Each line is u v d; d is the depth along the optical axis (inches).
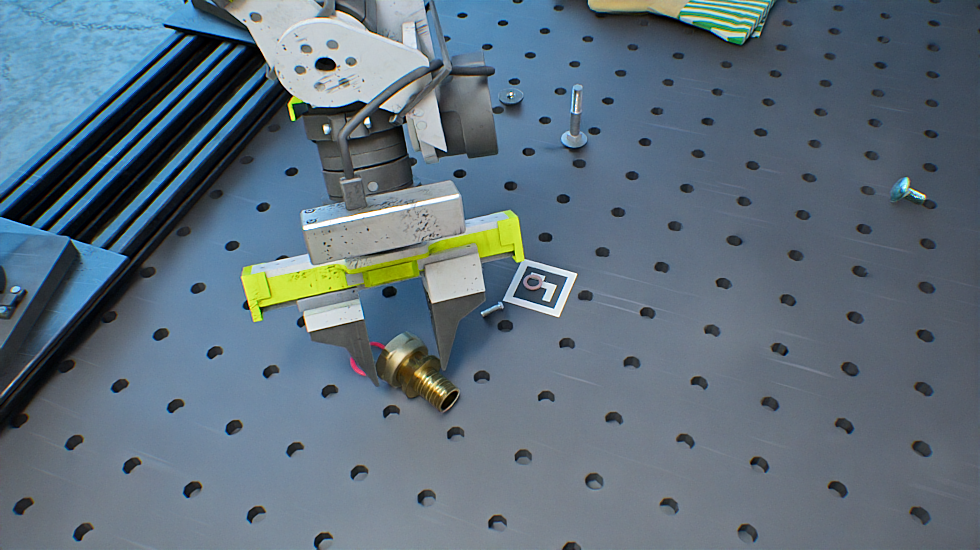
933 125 29.46
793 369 22.58
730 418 21.60
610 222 26.66
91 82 90.31
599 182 27.98
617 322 23.88
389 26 18.78
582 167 29.07
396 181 19.12
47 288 23.21
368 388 22.60
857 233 25.98
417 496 20.38
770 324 23.65
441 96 18.17
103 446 21.63
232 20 32.87
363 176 18.73
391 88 16.36
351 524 19.94
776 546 19.24
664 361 22.90
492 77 32.31
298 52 16.12
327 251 16.88
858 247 25.57
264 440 21.60
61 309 23.05
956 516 19.60
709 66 32.35
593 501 20.15
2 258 23.67
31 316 22.59
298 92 16.87
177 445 21.58
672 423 21.55
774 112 30.26
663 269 25.65
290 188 28.27
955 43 32.88
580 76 32.17
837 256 25.35
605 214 26.92
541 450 21.14
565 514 19.94
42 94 89.07
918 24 33.89
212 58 31.75
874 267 25.00
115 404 22.51
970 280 24.53
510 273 25.30
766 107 30.47
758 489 20.22
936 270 24.84
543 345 23.40
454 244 20.59
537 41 33.93
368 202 17.26
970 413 21.48
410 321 24.15
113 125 30.06
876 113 30.03
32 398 22.73
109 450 21.54
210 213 27.55
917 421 21.36
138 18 99.10
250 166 29.13
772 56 32.68
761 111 30.32
